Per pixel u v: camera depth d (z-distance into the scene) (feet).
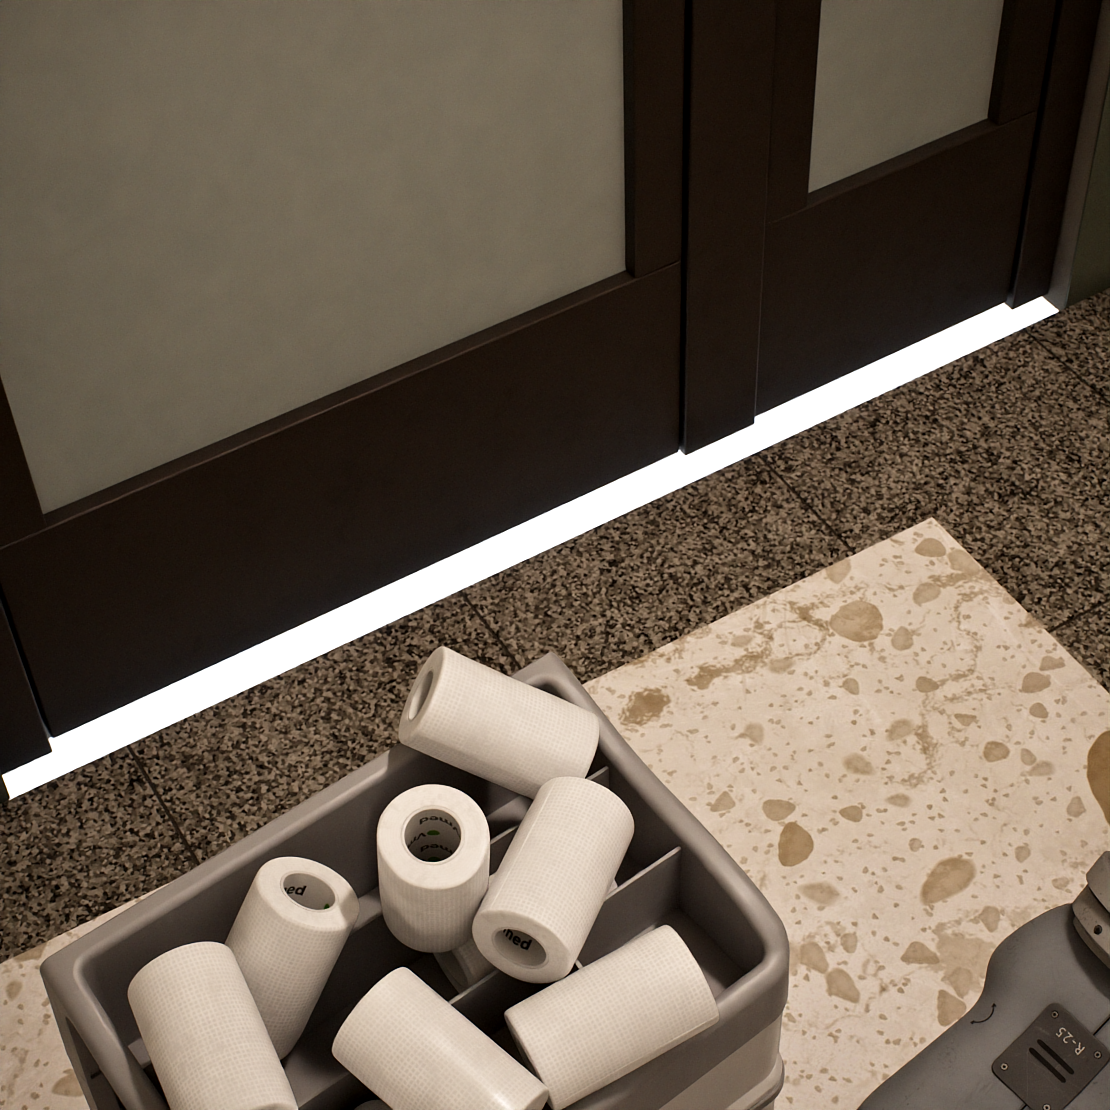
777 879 3.947
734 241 7.351
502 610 7.546
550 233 6.974
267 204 6.260
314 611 7.460
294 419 6.827
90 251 6.026
